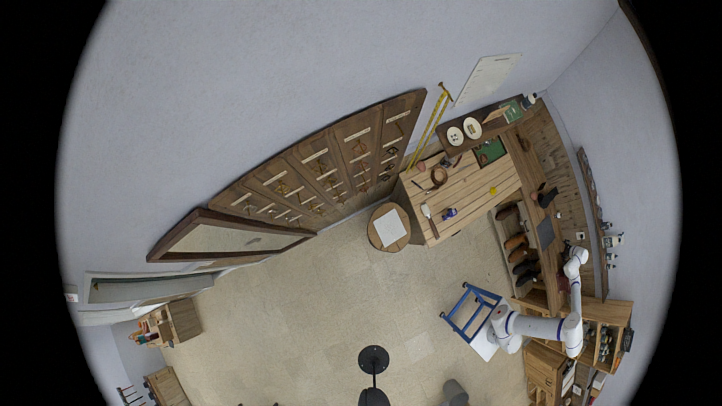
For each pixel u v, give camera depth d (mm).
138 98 130
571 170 1101
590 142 807
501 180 1351
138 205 280
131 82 100
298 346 1992
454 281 2100
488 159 1369
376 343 2003
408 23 319
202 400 1709
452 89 647
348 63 368
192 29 134
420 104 582
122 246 302
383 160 916
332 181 846
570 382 937
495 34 403
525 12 311
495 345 1236
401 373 1933
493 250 2143
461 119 928
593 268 942
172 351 1842
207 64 198
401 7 277
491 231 2179
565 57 616
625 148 446
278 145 503
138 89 120
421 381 1906
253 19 188
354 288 2105
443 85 599
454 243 2166
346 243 2181
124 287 643
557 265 1304
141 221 328
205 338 1952
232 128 351
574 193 1120
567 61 673
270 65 280
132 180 218
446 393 1718
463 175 1357
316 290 2102
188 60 167
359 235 2193
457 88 652
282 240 1464
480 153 1377
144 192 275
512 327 932
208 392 1766
